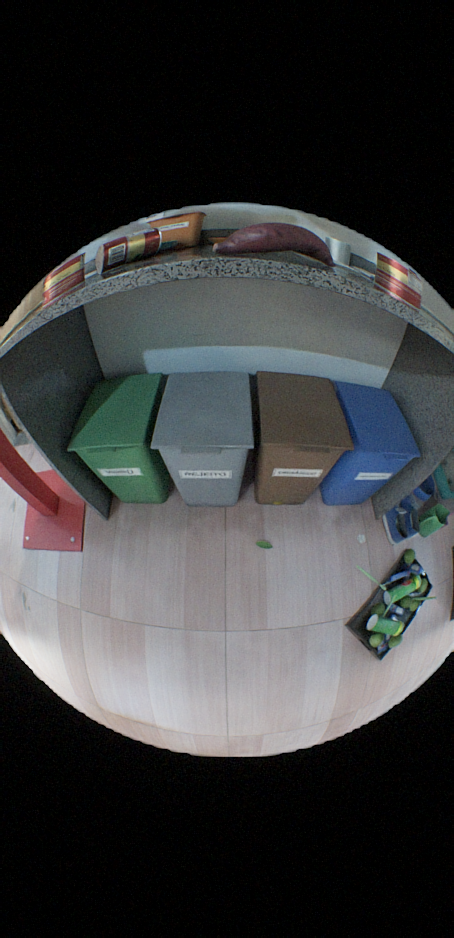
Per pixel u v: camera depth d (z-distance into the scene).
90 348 0.681
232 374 0.762
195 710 0.577
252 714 0.572
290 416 0.677
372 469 0.732
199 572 0.880
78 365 0.631
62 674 0.532
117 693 0.569
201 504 0.982
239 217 0.287
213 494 0.895
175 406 0.685
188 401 0.696
